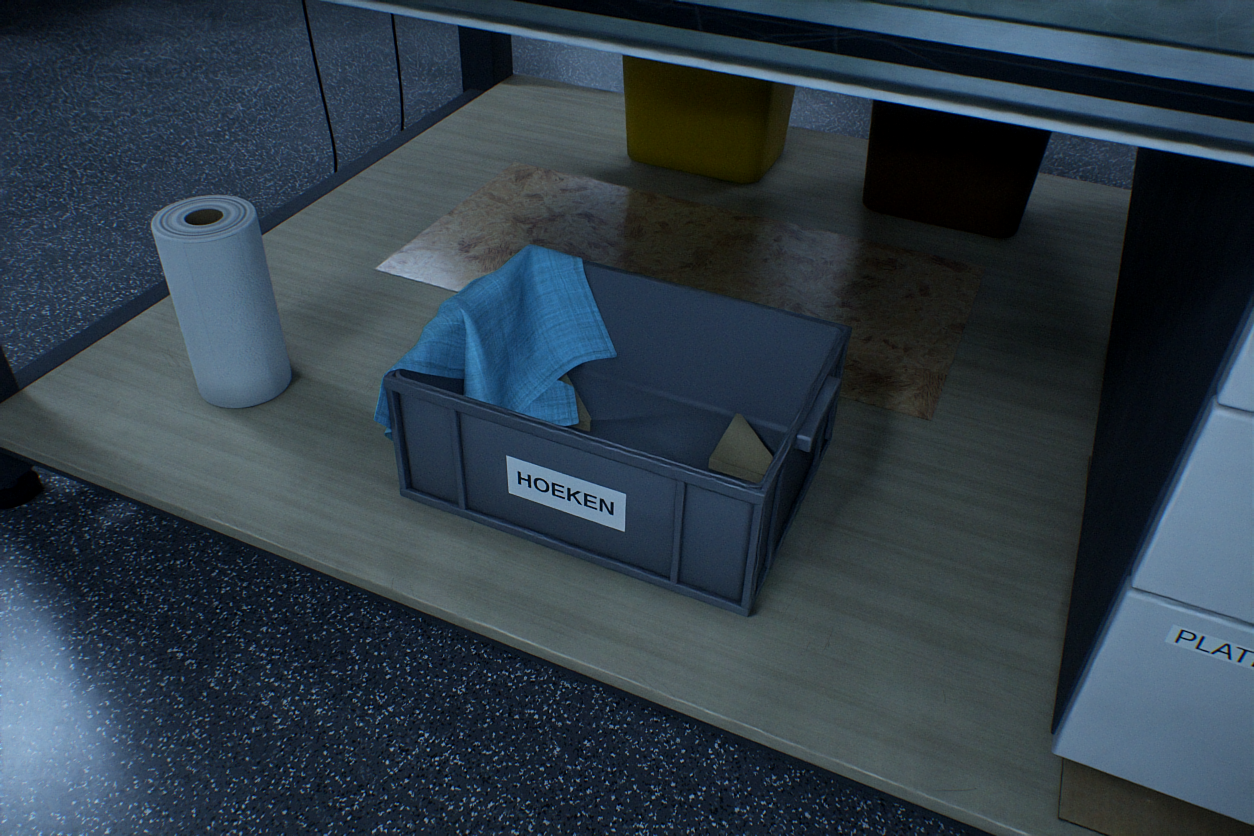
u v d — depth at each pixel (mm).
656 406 1253
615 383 1288
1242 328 531
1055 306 1483
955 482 1177
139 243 1885
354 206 1678
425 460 1081
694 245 1597
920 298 1488
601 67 2657
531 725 1093
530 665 1155
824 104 2491
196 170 2129
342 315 1422
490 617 1005
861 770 882
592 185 1755
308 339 1374
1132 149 2320
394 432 1067
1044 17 399
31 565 1257
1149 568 611
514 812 1014
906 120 1582
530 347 1244
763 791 1038
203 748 1063
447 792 1030
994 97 434
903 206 1669
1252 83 392
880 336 1408
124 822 997
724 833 1002
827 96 2533
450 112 2042
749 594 980
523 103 2040
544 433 972
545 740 1079
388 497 1136
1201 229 739
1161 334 781
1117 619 642
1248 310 525
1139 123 417
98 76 2529
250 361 1221
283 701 1110
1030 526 1122
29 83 2484
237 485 1146
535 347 1253
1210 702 647
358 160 1858
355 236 1599
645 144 1802
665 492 959
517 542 1086
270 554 1132
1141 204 1248
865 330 1419
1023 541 1104
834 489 1163
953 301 1484
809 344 1142
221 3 3003
